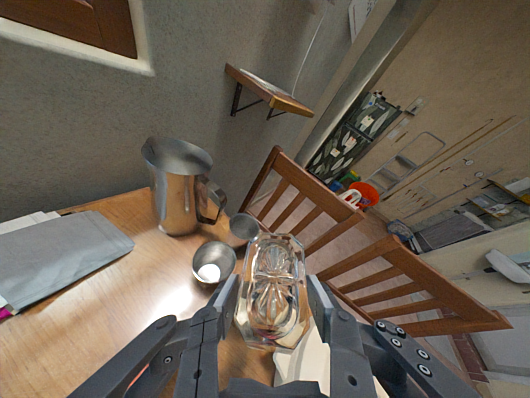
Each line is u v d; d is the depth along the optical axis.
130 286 0.234
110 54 0.217
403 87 2.131
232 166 0.671
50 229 0.224
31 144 0.206
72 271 0.209
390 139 2.460
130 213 0.305
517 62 1.612
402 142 2.397
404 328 0.558
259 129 0.631
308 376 0.178
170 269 0.272
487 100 1.813
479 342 1.458
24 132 0.195
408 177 2.555
